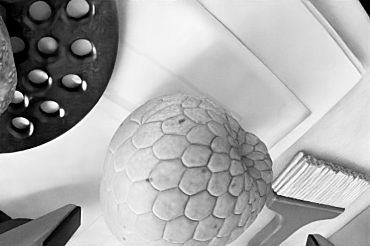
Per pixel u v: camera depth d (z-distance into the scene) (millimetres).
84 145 248
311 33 237
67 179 265
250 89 254
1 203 264
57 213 112
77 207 122
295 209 388
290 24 228
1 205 266
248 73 245
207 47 223
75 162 256
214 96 250
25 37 177
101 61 201
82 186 274
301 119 290
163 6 198
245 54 234
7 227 239
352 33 269
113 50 199
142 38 208
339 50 253
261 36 229
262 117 276
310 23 231
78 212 121
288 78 258
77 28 184
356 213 494
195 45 220
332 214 427
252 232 432
